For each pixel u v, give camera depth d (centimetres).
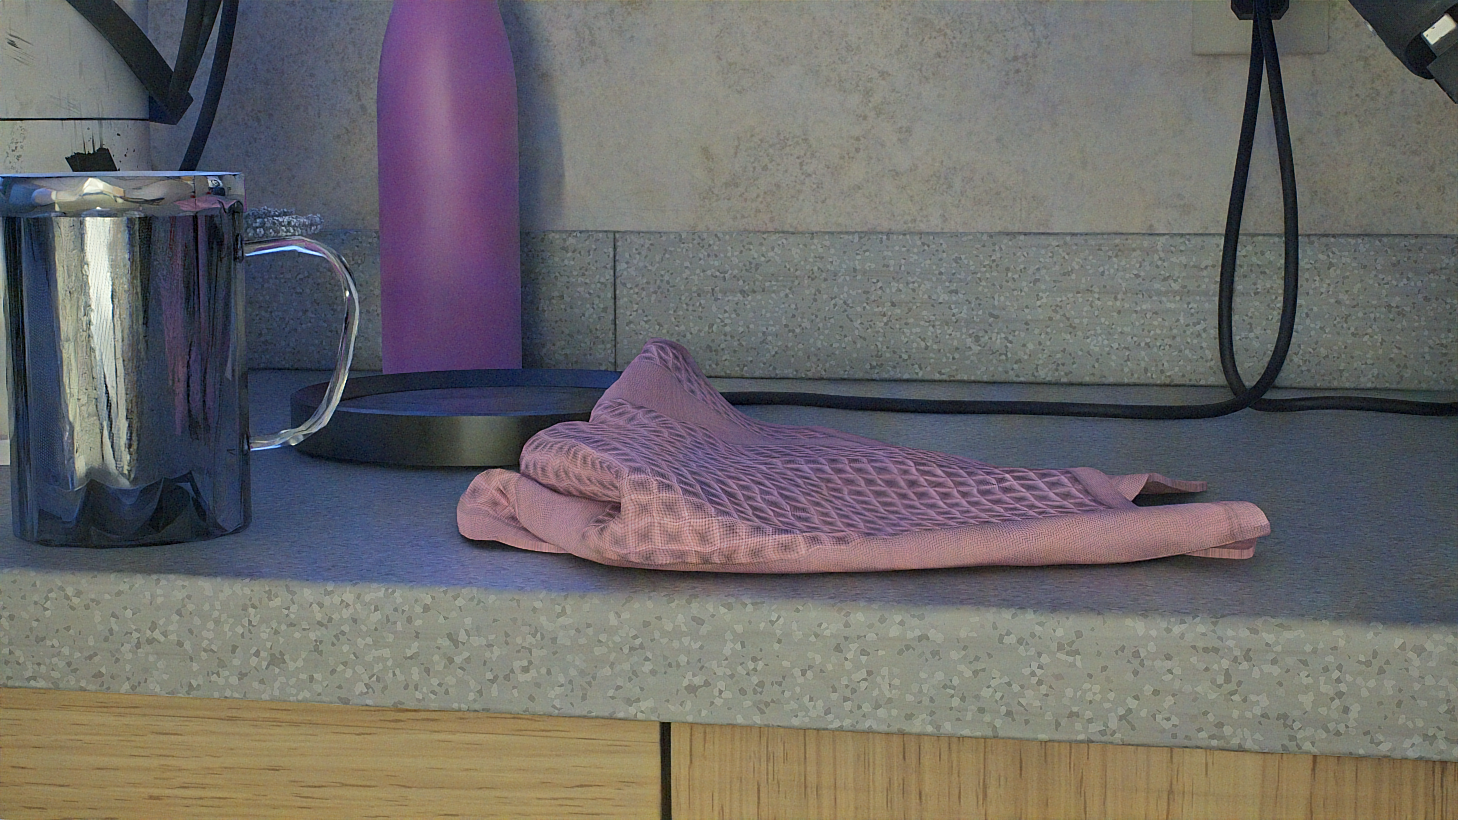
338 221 134.6
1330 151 122.1
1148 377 122.9
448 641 69.6
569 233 128.9
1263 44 111.3
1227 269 110.3
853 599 67.2
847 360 126.3
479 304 119.6
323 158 134.4
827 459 80.8
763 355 127.3
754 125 128.6
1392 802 66.2
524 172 131.8
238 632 71.0
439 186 118.4
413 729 72.5
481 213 119.1
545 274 129.5
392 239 119.8
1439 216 121.3
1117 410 108.1
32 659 72.7
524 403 102.6
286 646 70.7
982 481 81.1
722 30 128.4
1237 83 122.7
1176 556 73.7
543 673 69.0
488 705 69.5
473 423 93.1
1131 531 71.3
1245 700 64.6
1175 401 115.9
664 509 70.2
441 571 71.8
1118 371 123.2
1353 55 121.3
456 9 118.3
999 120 125.7
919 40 126.1
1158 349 122.6
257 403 117.1
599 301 129.0
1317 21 120.9
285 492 87.9
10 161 97.7
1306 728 64.3
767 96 128.3
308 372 132.3
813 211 128.5
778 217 129.0
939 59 126.0
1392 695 63.7
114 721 74.8
